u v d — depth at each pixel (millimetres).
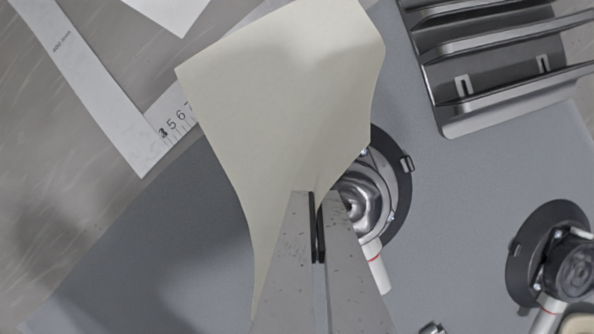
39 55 254
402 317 278
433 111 252
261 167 257
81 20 250
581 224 246
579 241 224
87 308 285
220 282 276
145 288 279
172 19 250
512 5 207
